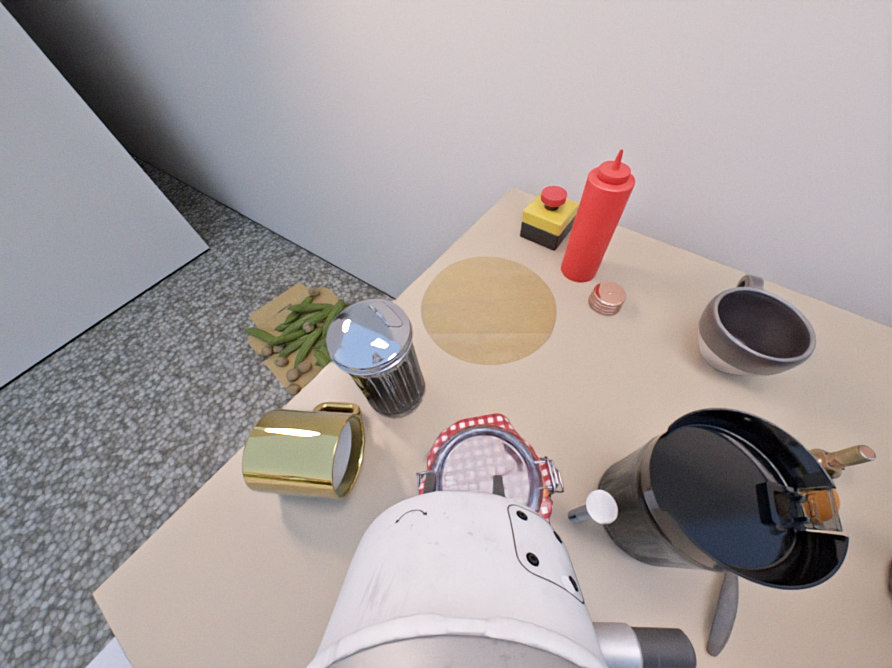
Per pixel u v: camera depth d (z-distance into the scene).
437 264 0.538
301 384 1.269
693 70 0.426
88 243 1.346
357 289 1.557
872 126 0.372
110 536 1.008
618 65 0.467
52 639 0.870
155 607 0.299
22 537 1.012
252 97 1.030
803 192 0.448
